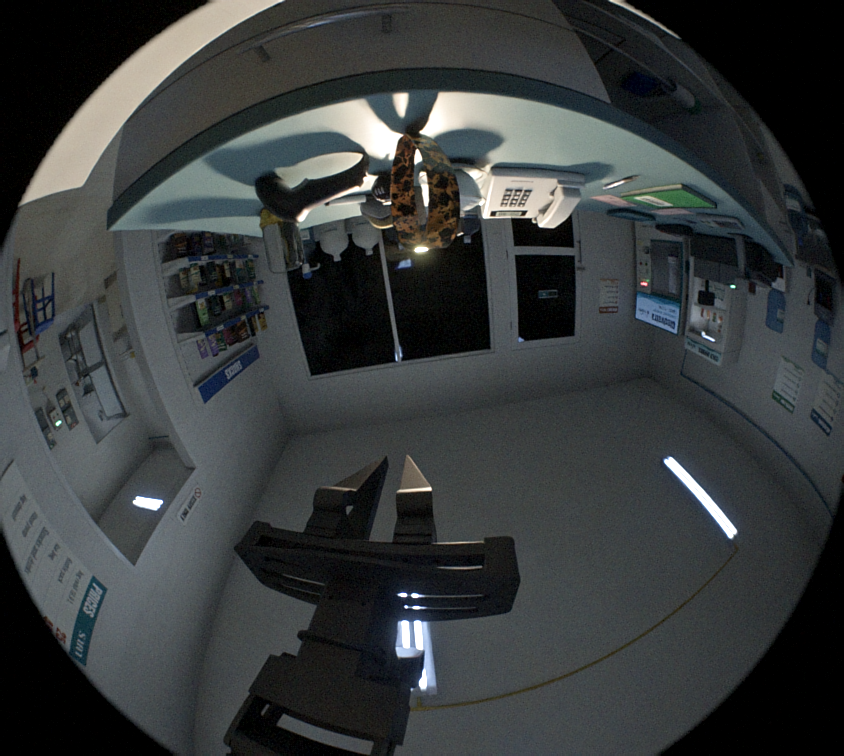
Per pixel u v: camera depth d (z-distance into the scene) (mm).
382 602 98
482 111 180
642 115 348
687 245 1686
